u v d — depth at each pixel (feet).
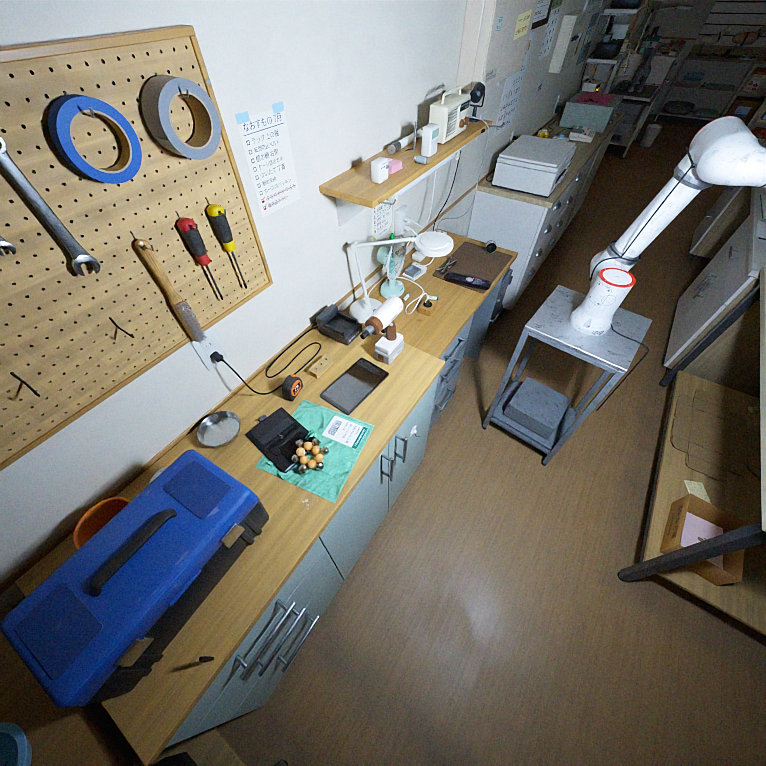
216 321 2.954
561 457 6.146
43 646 1.845
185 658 2.268
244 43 2.306
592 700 4.170
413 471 5.615
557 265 9.911
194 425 3.363
